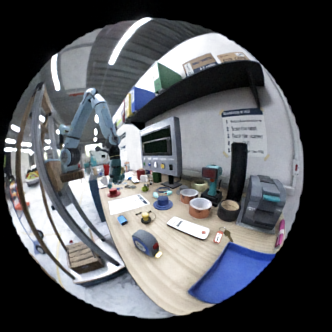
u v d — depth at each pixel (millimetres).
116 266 511
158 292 69
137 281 99
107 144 438
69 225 321
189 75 314
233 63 108
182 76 562
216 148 539
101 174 1619
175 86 426
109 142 420
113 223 313
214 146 548
